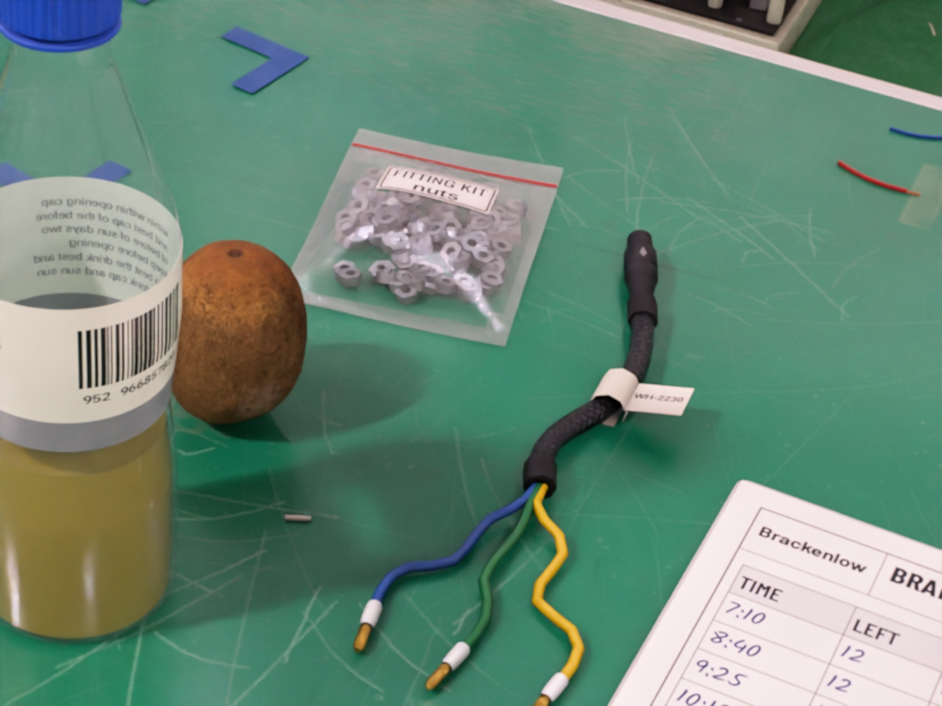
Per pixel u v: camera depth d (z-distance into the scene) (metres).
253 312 0.732
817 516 0.761
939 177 0.949
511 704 0.680
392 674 0.685
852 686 0.697
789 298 0.867
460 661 0.687
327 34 1.000
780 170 0.942
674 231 0.897
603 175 0.926
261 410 0.757
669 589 0.727
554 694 0.678
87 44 0.568
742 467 0.781
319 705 0.672
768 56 1.020
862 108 0.990
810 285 0.875
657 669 0.695
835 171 0.945
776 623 0.716
